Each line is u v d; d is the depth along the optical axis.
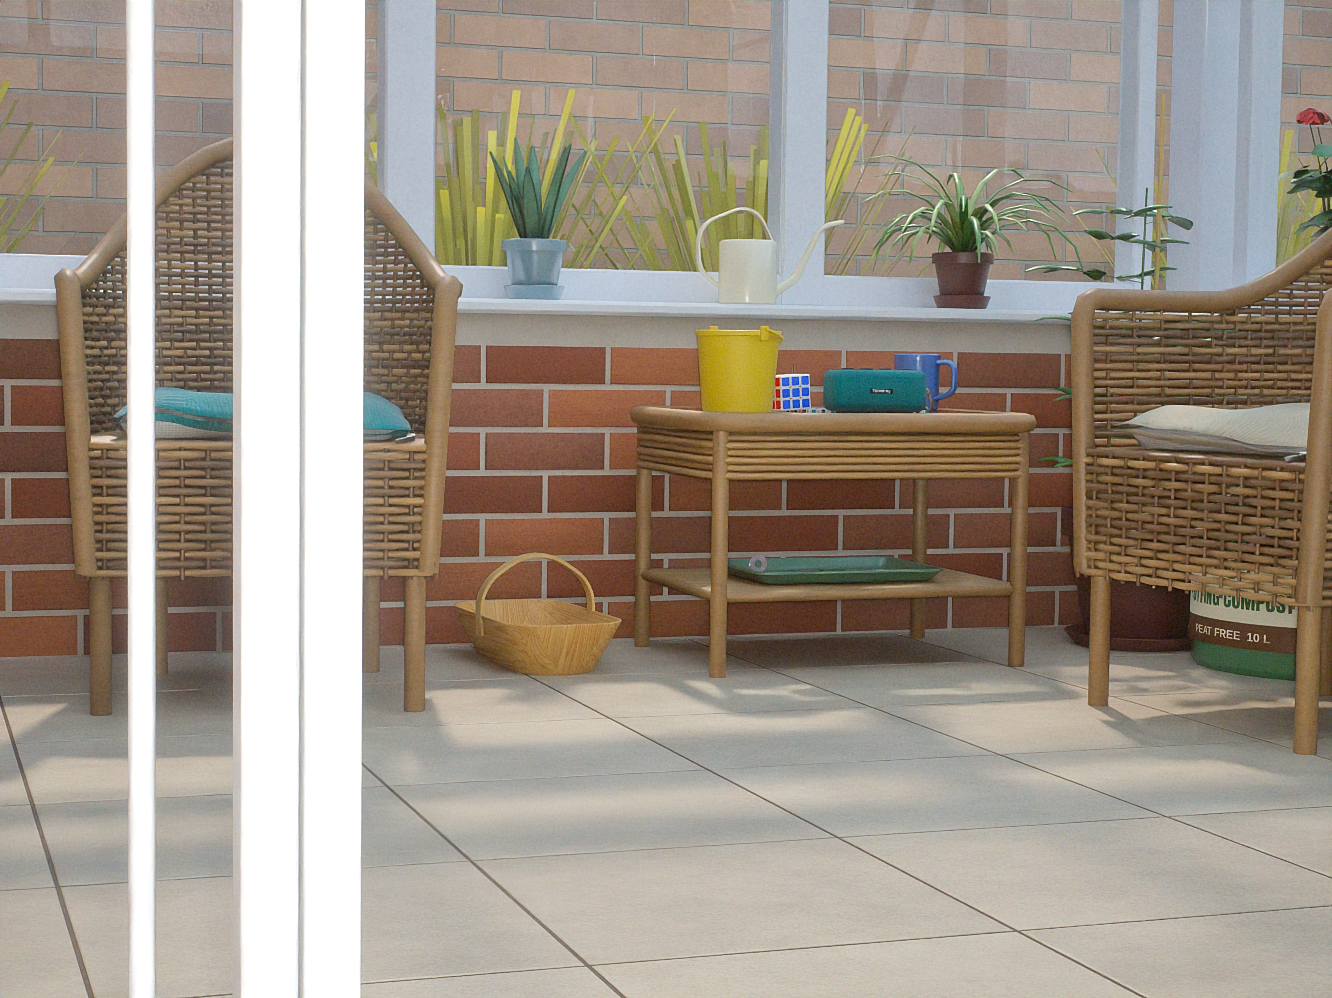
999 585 3.684
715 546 3.510
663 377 3.958
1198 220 4.406
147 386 0.815
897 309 4.073
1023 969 1.867
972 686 3.470
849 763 2.800
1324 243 3.432
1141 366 3.357
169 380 3.681
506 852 2.276
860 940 1.953
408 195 3.901
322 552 0.829
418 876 2.168
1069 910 2.069
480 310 3.818
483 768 2.733
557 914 2.029
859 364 4.080
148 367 0.814
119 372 3.439
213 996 1.762
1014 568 3.688
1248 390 3.439
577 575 3.682
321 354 0.824
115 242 3.422
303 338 0.827
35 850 2.257
